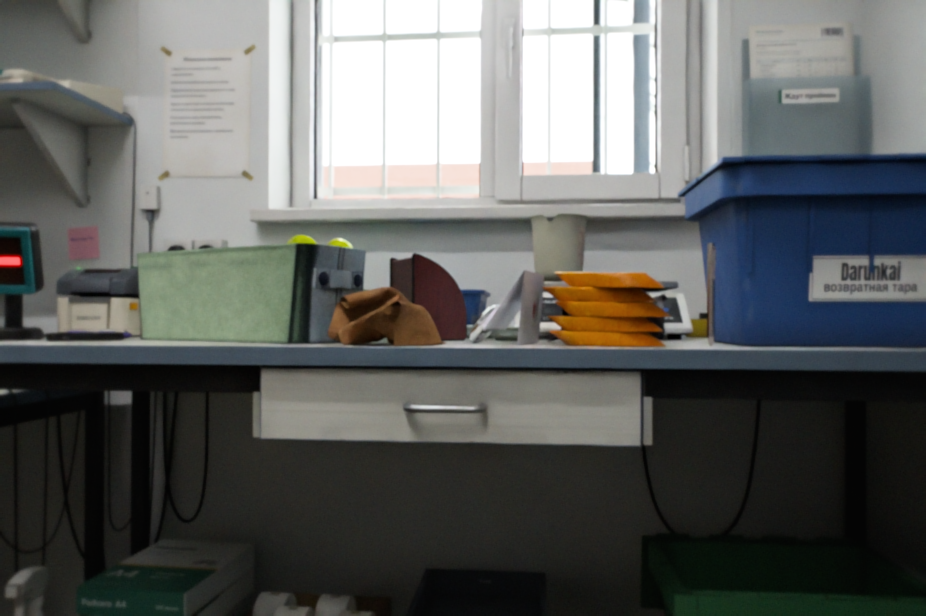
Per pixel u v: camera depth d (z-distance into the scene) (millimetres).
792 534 1610
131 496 1666
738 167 990
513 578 1594
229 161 1743
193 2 1756
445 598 1582
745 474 1621
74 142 1727
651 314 1004
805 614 1086
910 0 1397
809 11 1617
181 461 1749
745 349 934
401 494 1696
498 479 1675
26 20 1798
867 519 1574
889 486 1476
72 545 1774
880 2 1519
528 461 1668
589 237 1659
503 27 1802
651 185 1773
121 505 1761
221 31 1749
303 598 1562
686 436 1634
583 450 1656
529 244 1673
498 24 1813
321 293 1083
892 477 1464
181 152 1755
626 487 1646
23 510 1787
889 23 1480
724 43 1634
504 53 1765
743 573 1355
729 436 1625
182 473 1748
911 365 912
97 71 1779
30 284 1186
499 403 974
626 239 1651
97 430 1672
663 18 1773
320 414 997
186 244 1715
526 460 1669
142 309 1235
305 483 1719
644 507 1642
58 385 1054
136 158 1765
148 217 1746
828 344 1010
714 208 1105
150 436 1757
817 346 1013
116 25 1775
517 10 1808
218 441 1740
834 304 1005
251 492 1731
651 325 1018
